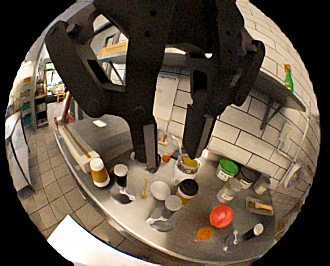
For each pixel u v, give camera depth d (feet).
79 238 0.476
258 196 1.186
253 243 0.388
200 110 0.201
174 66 1.953
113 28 2.533
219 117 1.864
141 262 0.483
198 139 0.216
